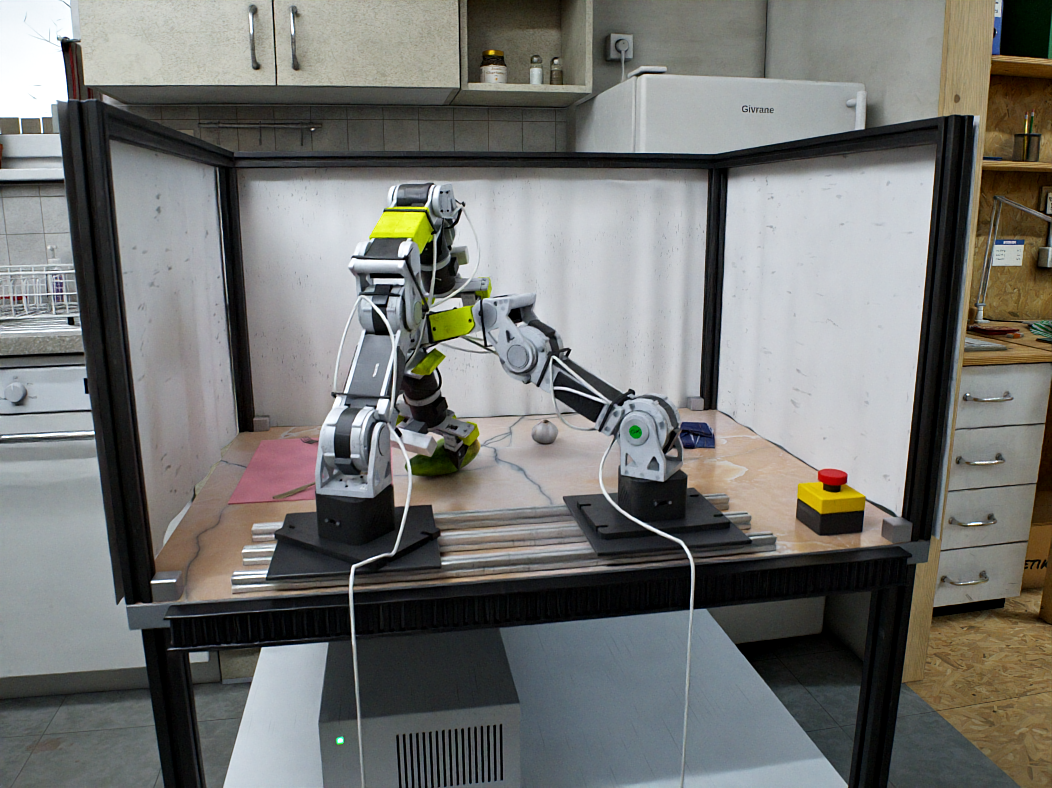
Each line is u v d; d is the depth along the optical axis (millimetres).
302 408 1673
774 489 1282
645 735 1415
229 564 1015
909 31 1750
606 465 1410
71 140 795
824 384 1348
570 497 1178
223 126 2131
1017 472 2161
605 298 1732
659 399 1067
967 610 2292
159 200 1130
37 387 1671
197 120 2152
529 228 1679
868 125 1924
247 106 2168
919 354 1040
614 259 1720
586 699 1525
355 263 1067
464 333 1160
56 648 1799
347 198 1603
